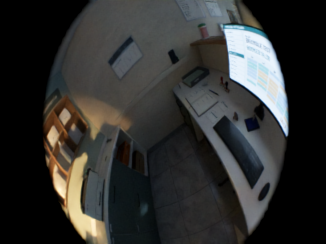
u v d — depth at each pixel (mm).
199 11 500
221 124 415
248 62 160
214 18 538
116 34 529
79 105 737
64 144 310
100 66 657
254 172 150
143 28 601
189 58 929
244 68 206
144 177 1140
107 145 1038
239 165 242
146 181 1128
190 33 726
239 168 238
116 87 891
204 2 364
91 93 770
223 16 455
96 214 241
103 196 433
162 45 778
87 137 798
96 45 475
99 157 892
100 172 720
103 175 628
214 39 432
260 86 135
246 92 378
